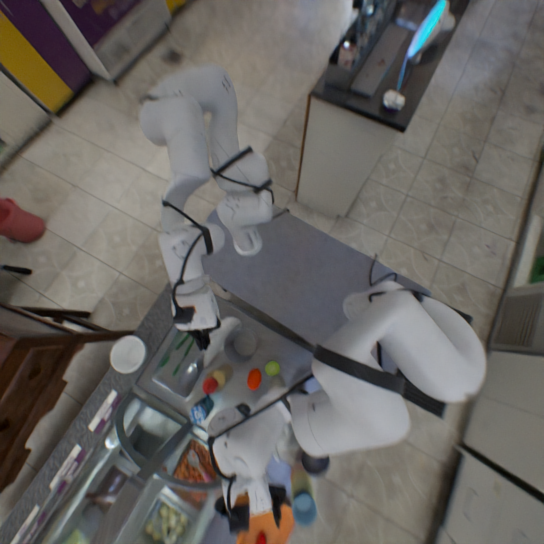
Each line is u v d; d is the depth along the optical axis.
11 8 1.629
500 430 1.220
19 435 0.998
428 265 1.758
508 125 2.102
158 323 0.783
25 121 1.981
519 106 2.158
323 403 0.312
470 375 0.285
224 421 0.440
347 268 0.901
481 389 1.430
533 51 2.347
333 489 1.392
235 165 0.582
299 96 2.227
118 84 2.300
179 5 2.613
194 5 2.610
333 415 0.292
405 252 1.788
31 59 1.827
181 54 2.401
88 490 0.668
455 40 2.402
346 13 2.539
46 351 0.990
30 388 0.974
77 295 1.733
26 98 1.917
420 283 1.722
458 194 1.918
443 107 2.166
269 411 0.441
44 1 1.726
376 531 1.336
